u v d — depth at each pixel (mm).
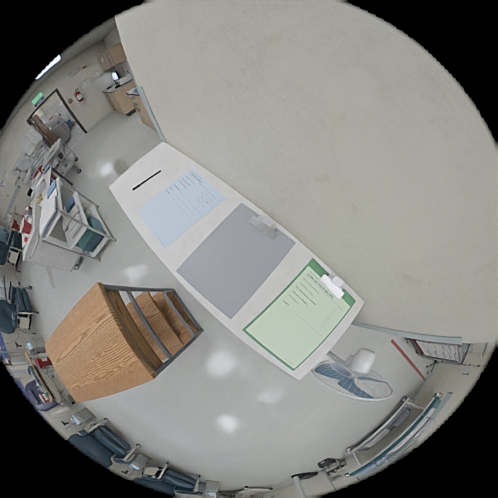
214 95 249
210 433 988
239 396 1191
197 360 1304
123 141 2135
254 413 1116
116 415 896
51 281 1420
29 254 663
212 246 524
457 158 51
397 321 371
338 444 770
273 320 463
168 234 536
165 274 1530
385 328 469
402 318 337
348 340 1345
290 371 418
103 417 797
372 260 316
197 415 1085
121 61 1006
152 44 124
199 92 260
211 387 1218
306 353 431
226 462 732
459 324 116
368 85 83
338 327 455
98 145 2192
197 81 228
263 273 503
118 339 484
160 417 1021
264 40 91
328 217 340
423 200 133
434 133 61
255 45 104
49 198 821
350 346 1323
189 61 175
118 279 1499
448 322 155
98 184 1868
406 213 173
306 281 495
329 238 396
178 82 252
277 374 1269
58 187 875
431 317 215
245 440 955
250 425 1053
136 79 297
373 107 104
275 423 1058
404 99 63
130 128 2254
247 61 140
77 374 379
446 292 151
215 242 528
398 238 215
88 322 490
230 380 1249
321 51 75
